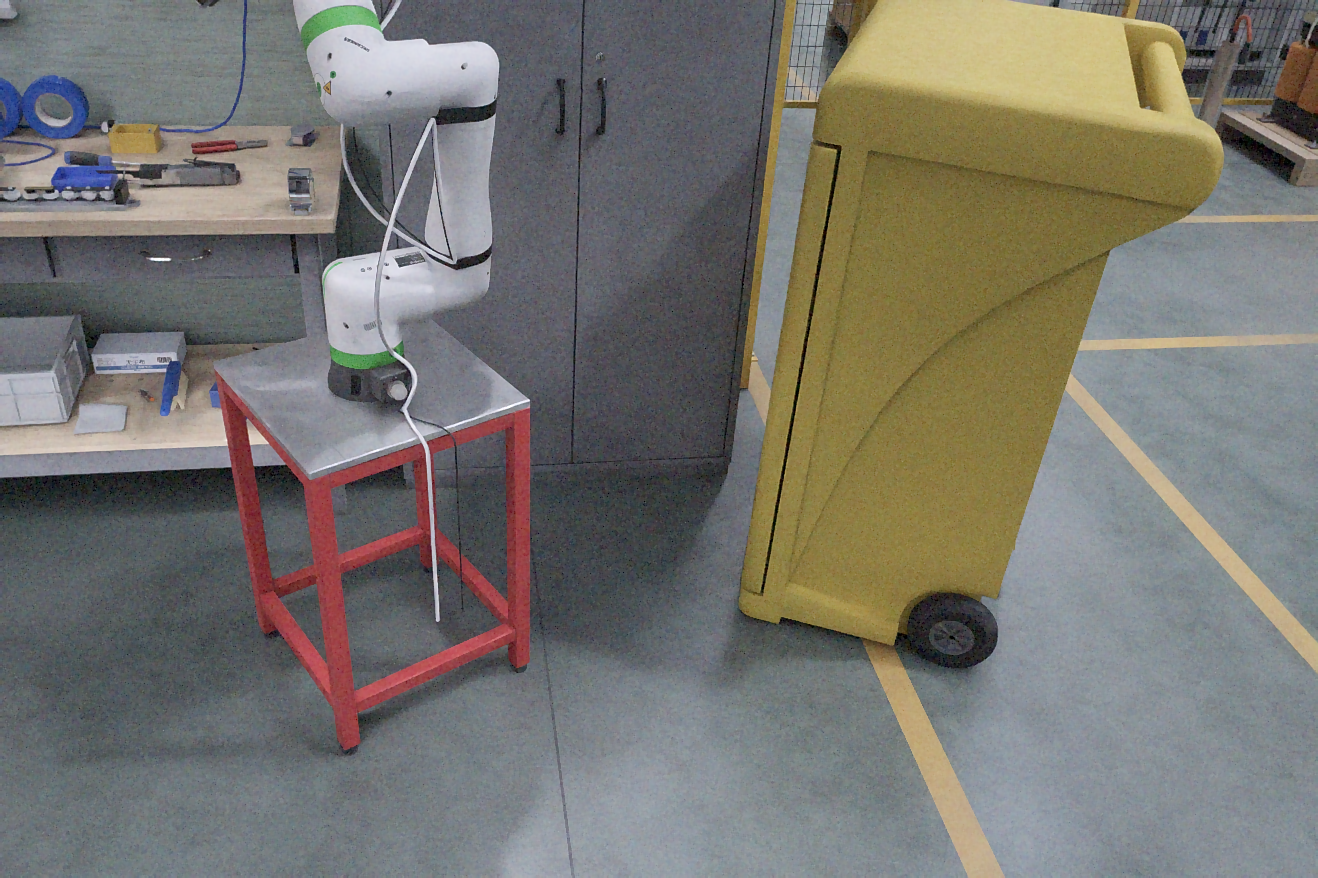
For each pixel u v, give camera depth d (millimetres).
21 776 2228
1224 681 2662
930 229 2127
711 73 2585
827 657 2645
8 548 2780
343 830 2172
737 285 2899
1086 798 2349
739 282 2895
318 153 2779
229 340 3252
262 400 2103
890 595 2617
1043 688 2605
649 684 2538
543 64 2510
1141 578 2961
